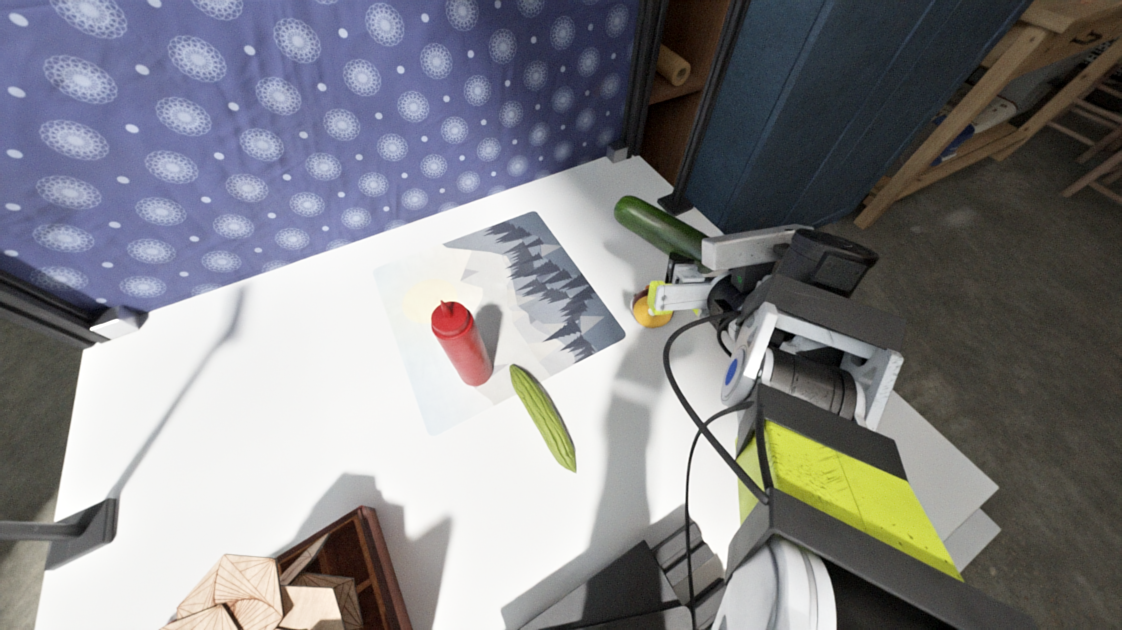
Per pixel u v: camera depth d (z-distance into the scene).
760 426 0.177
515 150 0.801
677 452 0.550
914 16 0.872
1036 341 1.468
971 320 1.519
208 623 0.332
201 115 0.512
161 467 0.531
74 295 0.597
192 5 0.438
